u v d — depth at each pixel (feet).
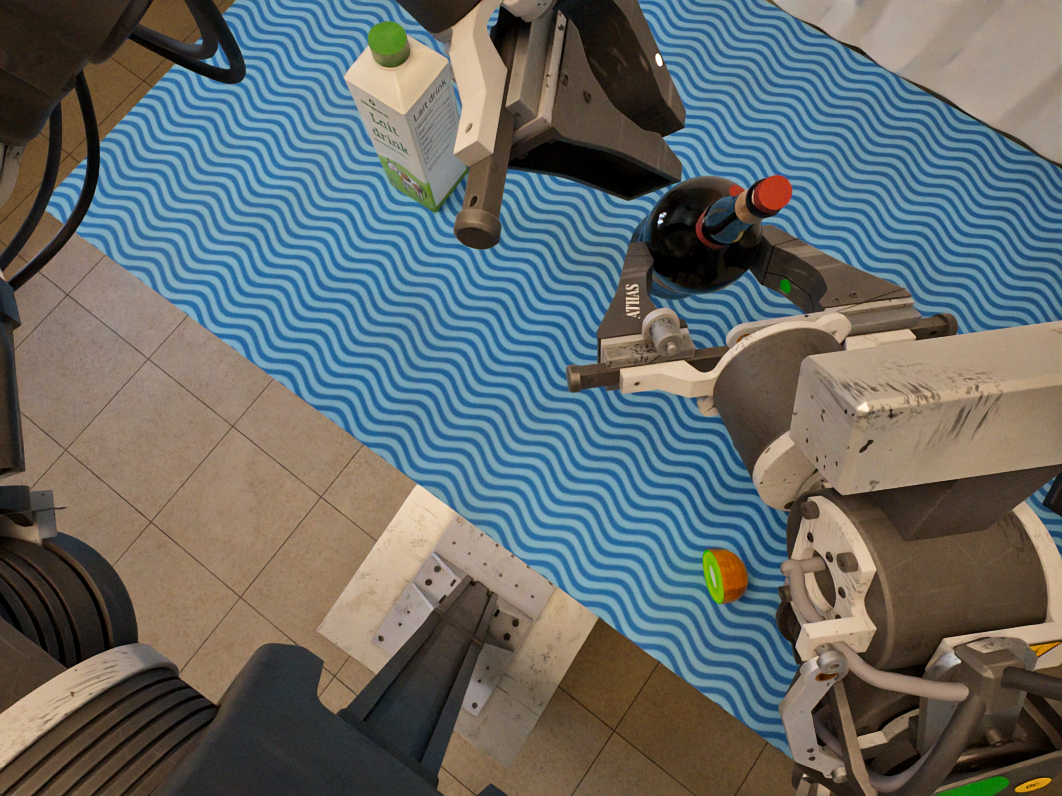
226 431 4.540
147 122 2.255
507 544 1.943
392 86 1.599
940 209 2.186
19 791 0.486
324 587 4.310
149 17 5.288
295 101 2.274
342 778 0.638
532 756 4.088
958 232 2.168
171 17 5.288
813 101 2.277
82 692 0.556
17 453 0.658
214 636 4.242
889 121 2.260
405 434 2.015
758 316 2.102
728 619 1.897
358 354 2.072
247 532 4.388
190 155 2.227
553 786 4.050
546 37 0.538
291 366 2.063
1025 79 2.050
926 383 0.372
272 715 0.665
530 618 2.748
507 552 2.829
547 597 2.788
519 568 2.815
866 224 2.174
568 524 1.956
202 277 2.129
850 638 0.508
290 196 2.193
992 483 0.427
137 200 2.189
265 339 2.082
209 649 4.224
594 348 2.077
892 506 0.504
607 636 4.245
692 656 1.874
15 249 0.833
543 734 4.116
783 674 1.864
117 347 4.673
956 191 2.201
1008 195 2.198
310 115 2.262
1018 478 0.426
